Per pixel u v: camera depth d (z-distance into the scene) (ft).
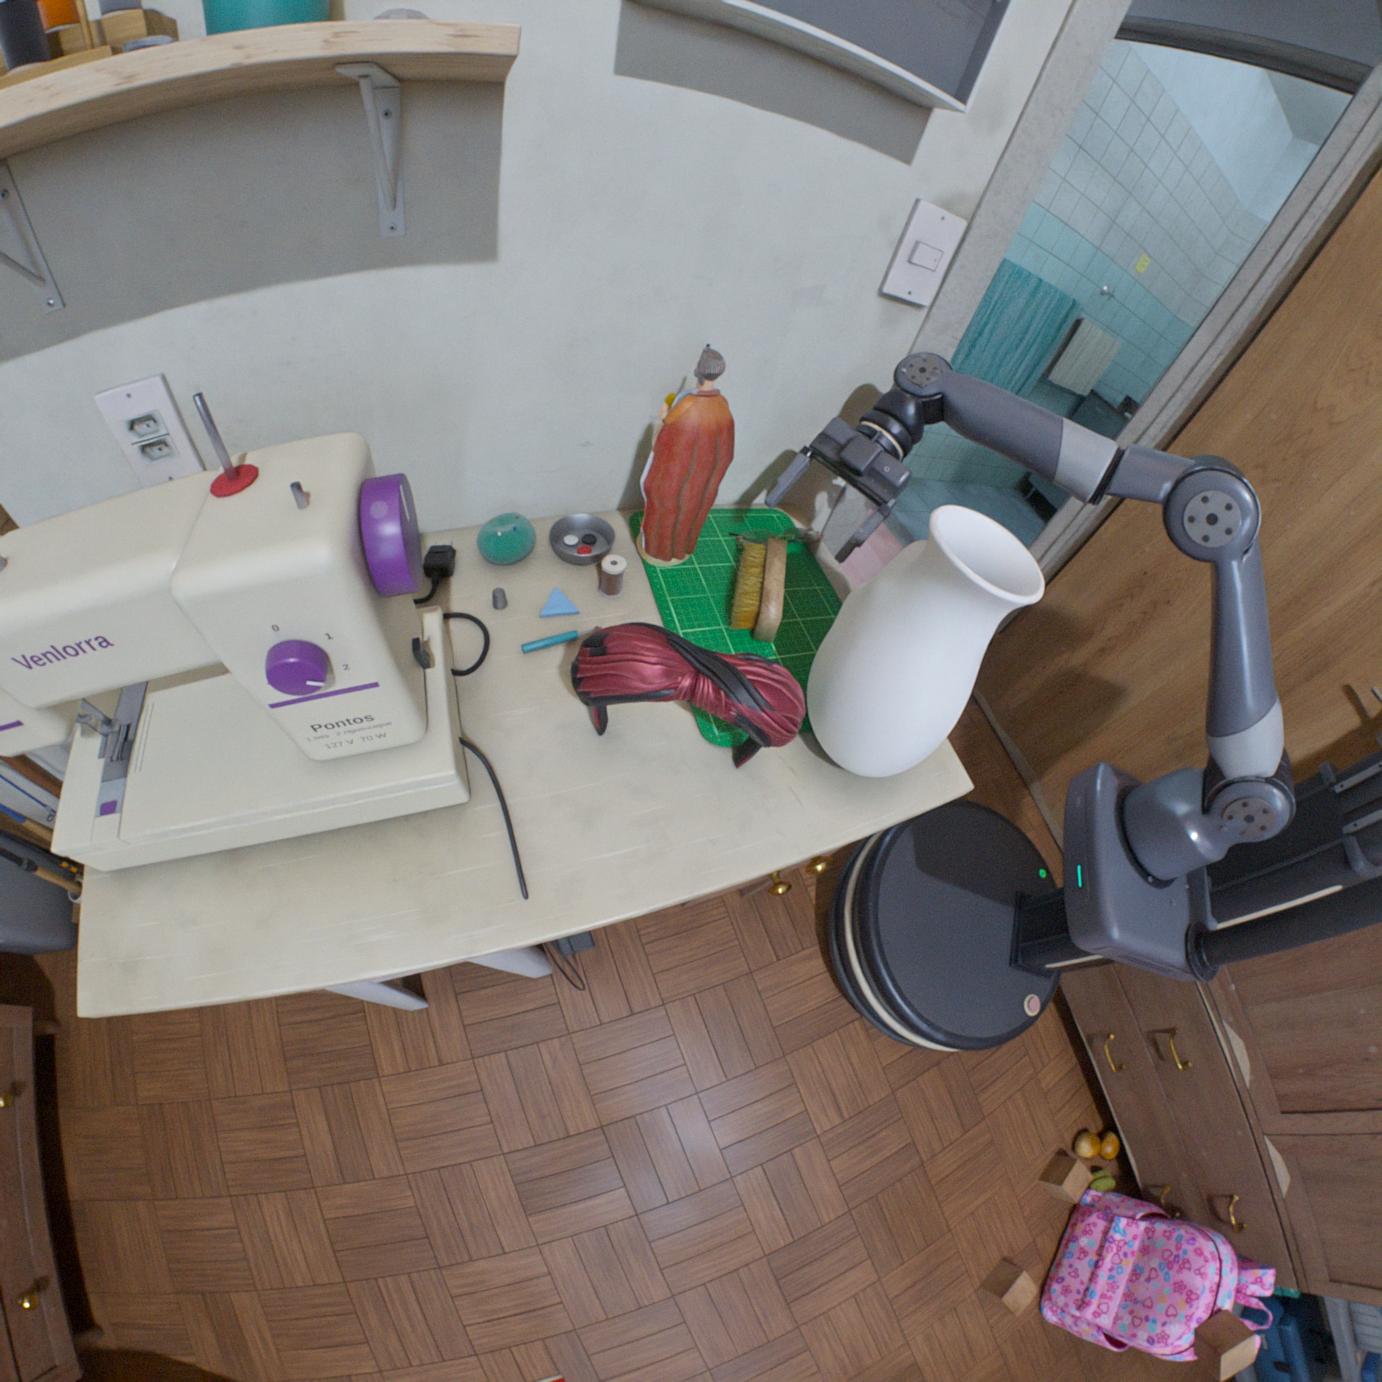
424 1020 2.747
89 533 0.504
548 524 1.988
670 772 1.518
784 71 0.810
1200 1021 2.278
